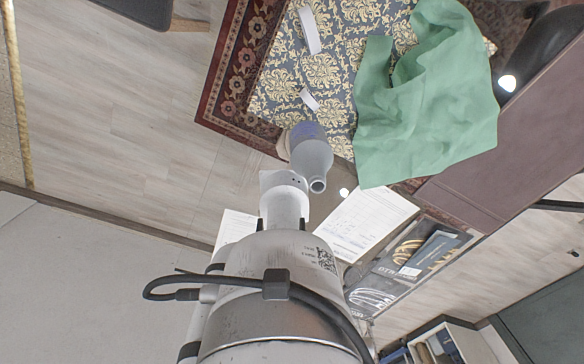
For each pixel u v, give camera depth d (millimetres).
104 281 1335
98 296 1269
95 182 1497
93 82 1167
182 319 1374
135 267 1469
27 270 1212
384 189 646
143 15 641
